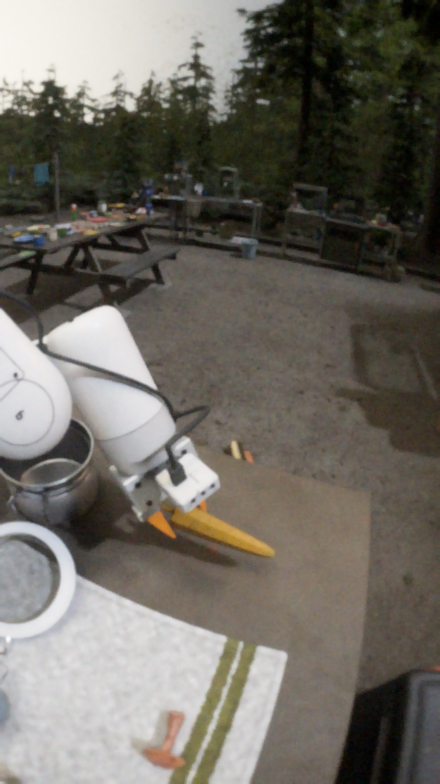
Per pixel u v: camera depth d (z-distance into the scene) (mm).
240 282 4209
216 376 2356
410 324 3370
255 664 233
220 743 161
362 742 333
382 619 878
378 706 380
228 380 2319
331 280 4590
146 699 200
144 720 180
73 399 281
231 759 146
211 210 8115
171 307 3393
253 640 259
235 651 246
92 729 166
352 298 3976
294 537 375
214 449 1741
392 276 4870
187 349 2670
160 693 206
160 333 2888
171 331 2930
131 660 235
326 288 4244
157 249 3728
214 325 3076
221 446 1763
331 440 1803
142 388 285
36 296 3518
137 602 297
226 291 3886
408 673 372
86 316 270
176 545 366
